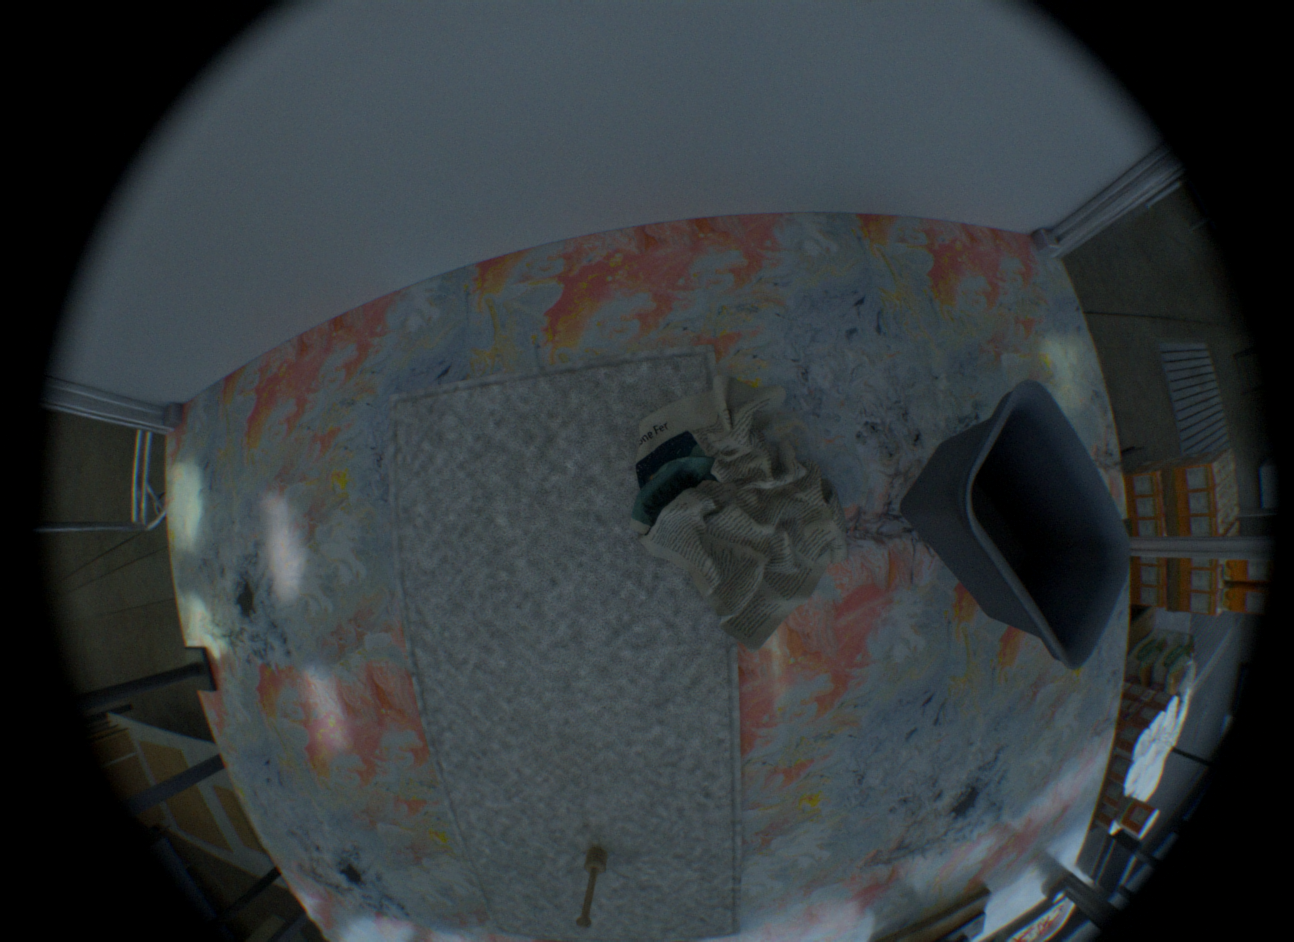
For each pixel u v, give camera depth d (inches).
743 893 14.10
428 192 10.65
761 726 14.57
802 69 7.90
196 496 14.99
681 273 15.40
